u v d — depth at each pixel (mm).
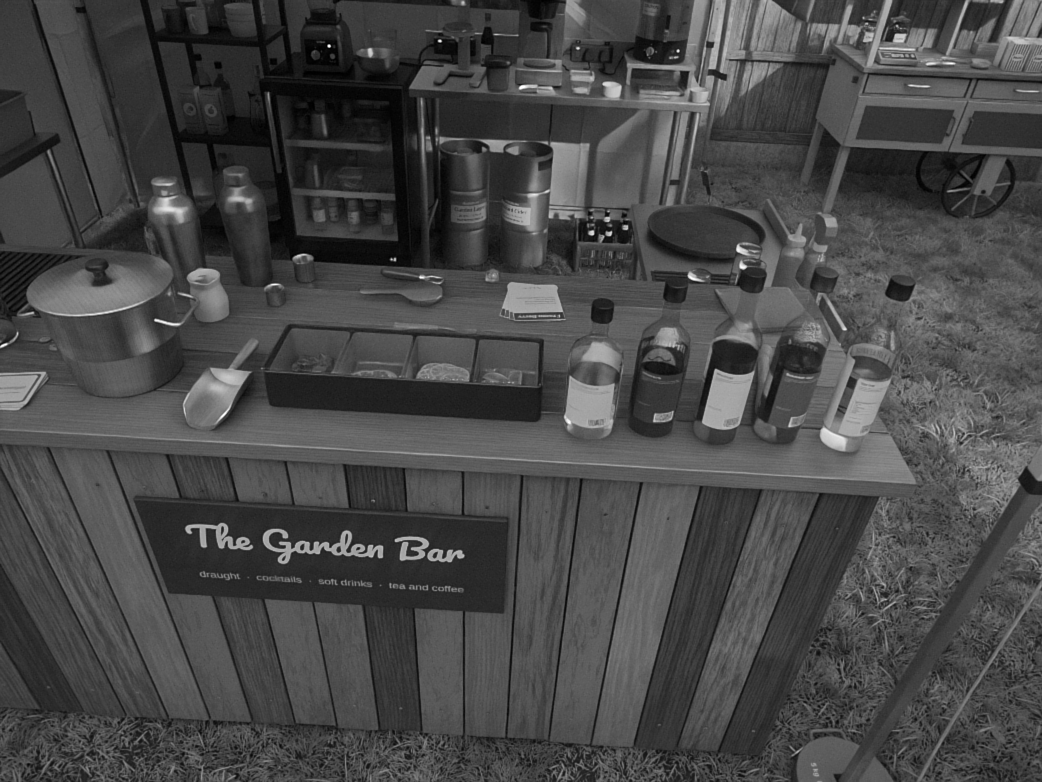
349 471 1256
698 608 1429
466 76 3293
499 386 1202
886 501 2480
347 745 1758
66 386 1274
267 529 1333
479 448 1187
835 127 4286
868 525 2375
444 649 1549
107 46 3671
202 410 1228
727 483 1180
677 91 3163
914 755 1788
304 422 1222
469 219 3585
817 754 1735
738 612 1435
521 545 1346
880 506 2456
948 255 4003
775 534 1302
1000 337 3366
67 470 1281
